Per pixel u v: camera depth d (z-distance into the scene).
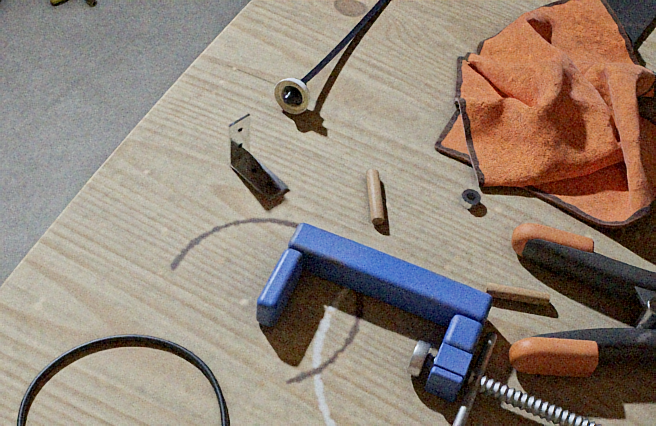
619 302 0.532
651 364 0.507
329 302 0.530
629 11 0.657
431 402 0.501
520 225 0.535
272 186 0.566
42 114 1.669
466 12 0.651
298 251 0.523
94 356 0.513
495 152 0.575
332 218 0.557
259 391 0.504
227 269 0.540
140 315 0.526
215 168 0.575
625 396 0.503
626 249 0.550
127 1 1.821
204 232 0.552
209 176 0.572
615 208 0.561
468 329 0.496
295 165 0.576
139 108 1.673
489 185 0.566
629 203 0.546
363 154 0.581
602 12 0.635
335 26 0.639
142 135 0.588
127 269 0.540
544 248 0.526
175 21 1.788
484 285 0.536
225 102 0.602
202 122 0.593
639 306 0.531
